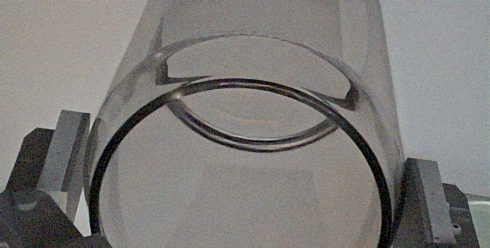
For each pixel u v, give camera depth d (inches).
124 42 21.18
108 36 21.19
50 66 21.24
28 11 21.22
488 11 20.95
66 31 21.21
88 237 8.85
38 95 21.26
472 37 20.98
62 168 10.02
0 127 21.30
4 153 21.32
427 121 21.05
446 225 10.15
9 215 9.27
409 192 10.85
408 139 21.07
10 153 21.31
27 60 21.25
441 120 21.04
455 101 21.02
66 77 21.23
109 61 21.20
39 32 21.22
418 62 21.02
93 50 21.20
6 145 21.31
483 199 17.19
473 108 21.02
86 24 21.19
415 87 21.04
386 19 21.01
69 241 8.79
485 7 20.95
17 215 9.28
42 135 10.72
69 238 9.12
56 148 10.28
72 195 10.25
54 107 21.26
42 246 8.99
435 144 21.06
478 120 21.02
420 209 10.30
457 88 21.02
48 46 21.23
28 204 9.33
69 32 21.21
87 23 21.19
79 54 21.21
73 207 10.54
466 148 21.05
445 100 21.03
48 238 9.08
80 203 21.30
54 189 9.73
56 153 10.21
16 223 9.19
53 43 21.22
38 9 21.21
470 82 21.00
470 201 17.15
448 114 21.04
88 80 21.22
